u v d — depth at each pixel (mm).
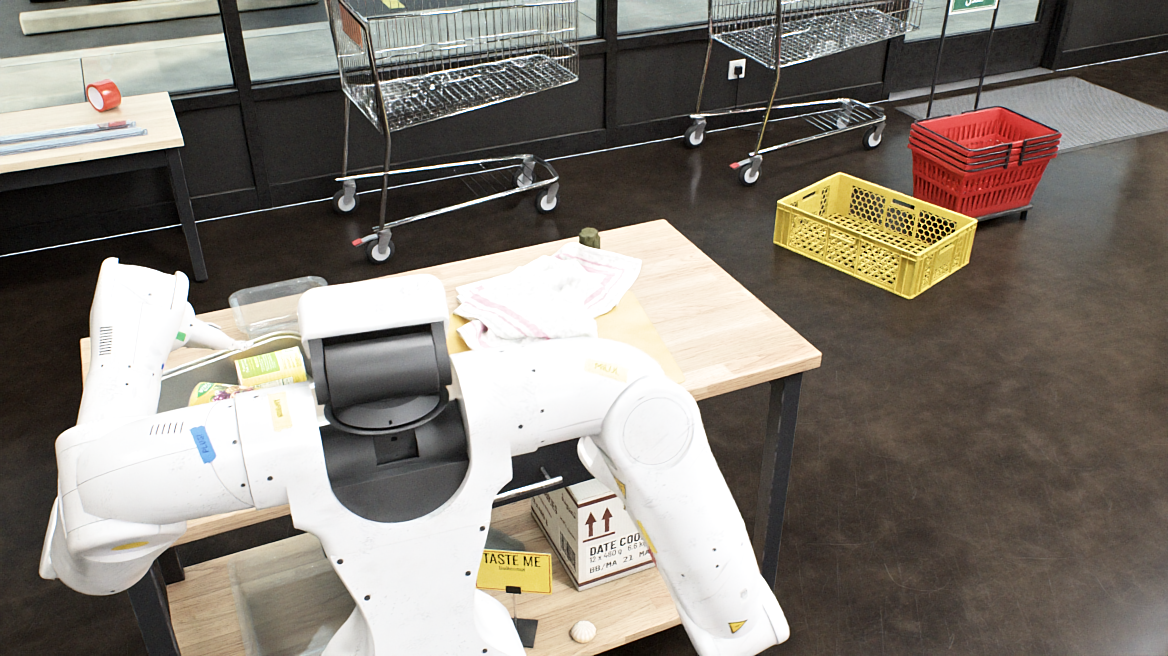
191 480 831
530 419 906
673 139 4829
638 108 4709
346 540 897
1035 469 2797
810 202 3993
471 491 918
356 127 4203
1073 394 3091
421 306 890
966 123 4079
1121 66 5727
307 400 866
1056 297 3578
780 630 1047
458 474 916
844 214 4121
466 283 2043
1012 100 5249
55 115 3559
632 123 4728
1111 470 2792
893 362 3239
